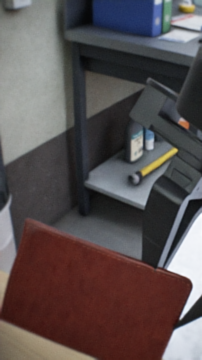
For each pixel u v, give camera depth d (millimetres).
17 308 281
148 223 260
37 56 1755
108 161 2286
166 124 260
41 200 2041
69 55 1919
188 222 282
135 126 2206
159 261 264
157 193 251
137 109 266
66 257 269
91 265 269
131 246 2068
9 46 1611
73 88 1909
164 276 268
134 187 2104
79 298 275
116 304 275
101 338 281
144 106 264
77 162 2084
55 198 2129
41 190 2021
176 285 269
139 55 1686
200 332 754
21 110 1769
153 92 263
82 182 2123
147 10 1688
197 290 837
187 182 253
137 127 2216
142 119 265
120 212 2278
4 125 1712
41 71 1801
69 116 2047
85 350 285
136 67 1715
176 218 251
